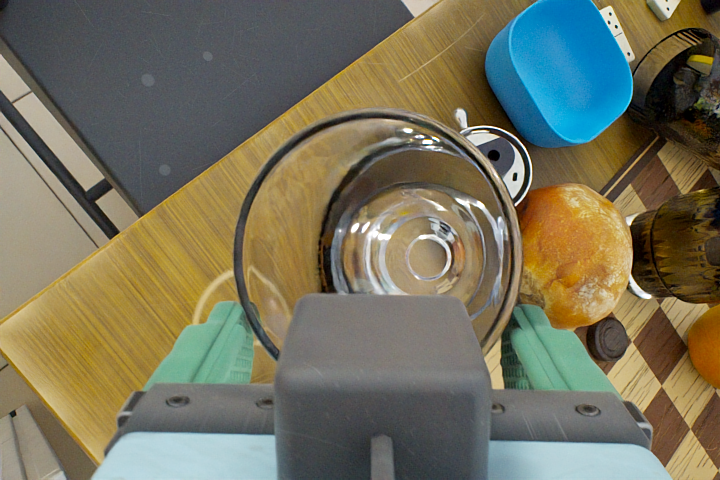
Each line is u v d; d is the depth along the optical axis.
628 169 0.551
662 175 0.567
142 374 0.370
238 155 0.410
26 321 0.349
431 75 0.480
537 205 0.455
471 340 0.109
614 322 0.510
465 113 0.453
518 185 0.442
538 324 0.199
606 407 0.132
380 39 0.813
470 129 0.450
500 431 0.124
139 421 0.128
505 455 0.115
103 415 0.359
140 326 0.373
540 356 0.179
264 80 0.741
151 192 0.672
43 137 1.071
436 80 0.481
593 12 0.496
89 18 0.669
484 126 0.450
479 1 0.508
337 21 0.790
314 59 0.771
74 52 0.659
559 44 0.522
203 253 0.393
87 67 0.662
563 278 0.441
